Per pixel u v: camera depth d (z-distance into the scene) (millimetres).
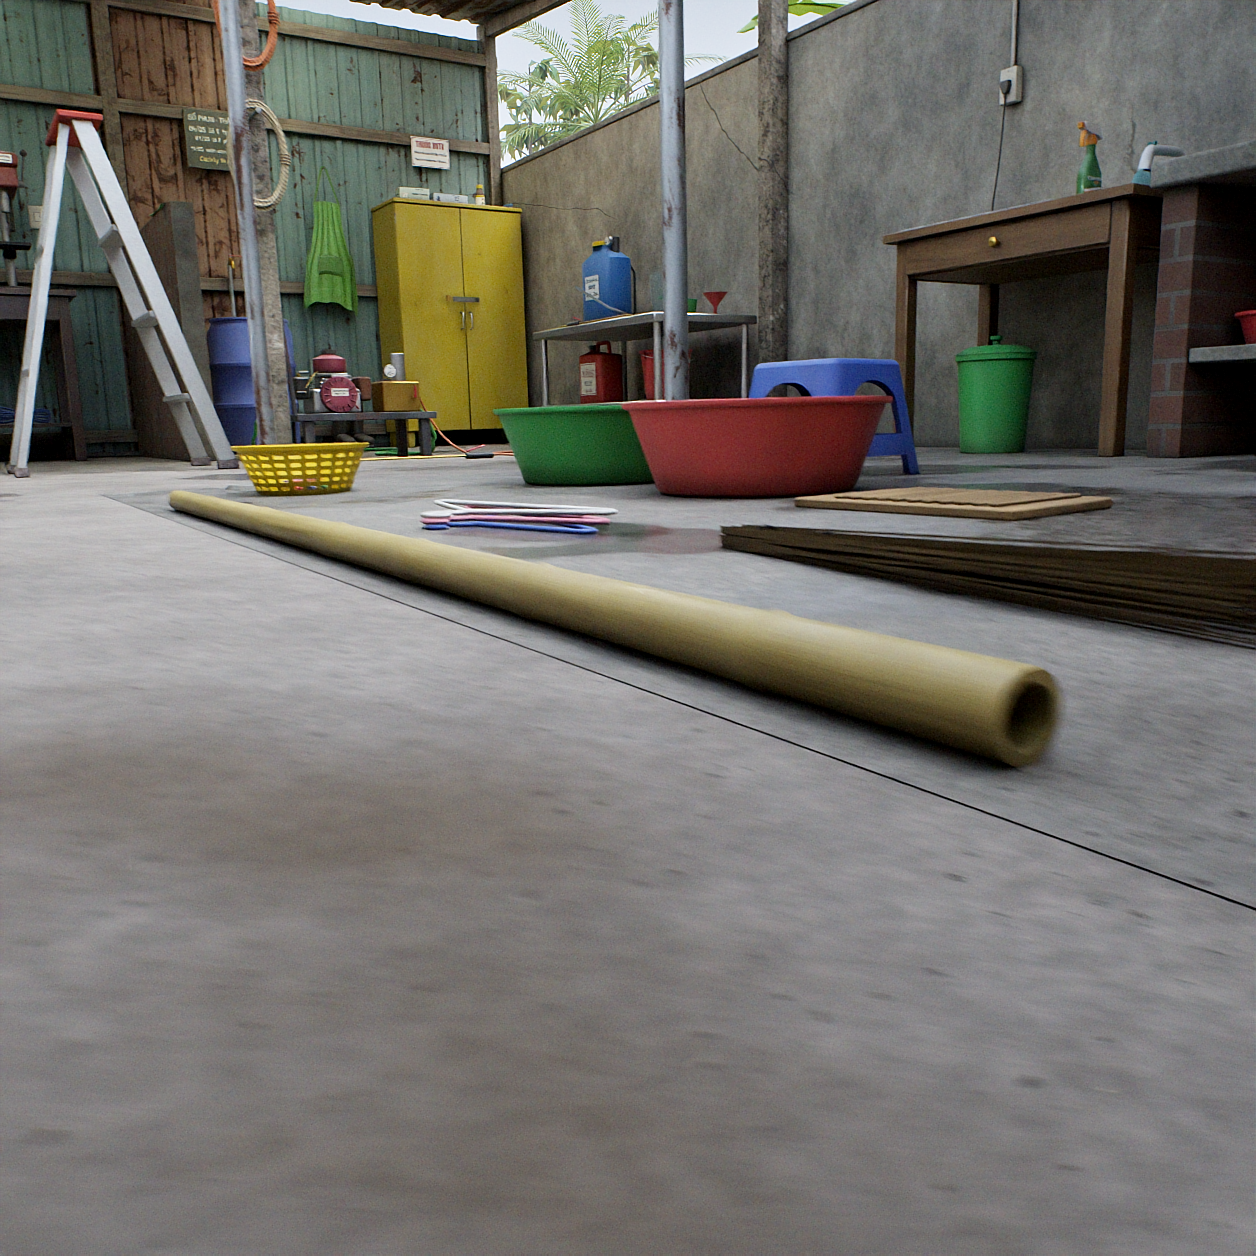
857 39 4529
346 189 6847
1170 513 1500
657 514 1686
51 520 1876
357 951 313
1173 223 2954
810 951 306
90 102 5989
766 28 4841
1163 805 408
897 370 2540
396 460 4506
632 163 6024
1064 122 3778
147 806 438
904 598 874
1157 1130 227
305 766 484
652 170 5872
